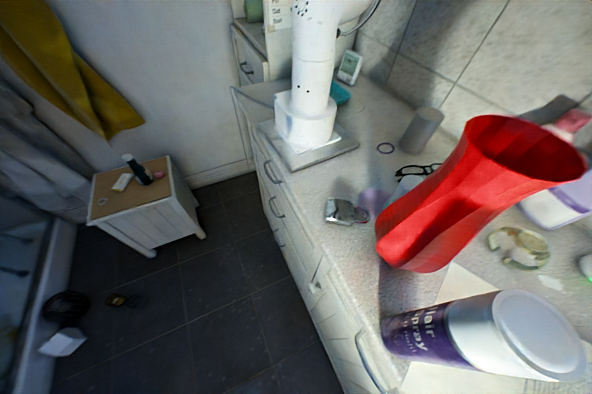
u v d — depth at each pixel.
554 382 0.252
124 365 0.916
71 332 0.939
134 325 1.005
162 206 0.939
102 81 0.813
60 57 0.657
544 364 0.113
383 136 0.528
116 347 0.954
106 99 0.842
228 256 1.210
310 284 0.575
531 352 0.116
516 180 0.146
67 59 0.672
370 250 0.349
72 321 1.012
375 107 0.606
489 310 0.131
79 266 1.167
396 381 0.261
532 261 0.341
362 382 0.538
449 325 0.159
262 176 0.930
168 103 1.017
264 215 1.375
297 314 1.040
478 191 0.171
